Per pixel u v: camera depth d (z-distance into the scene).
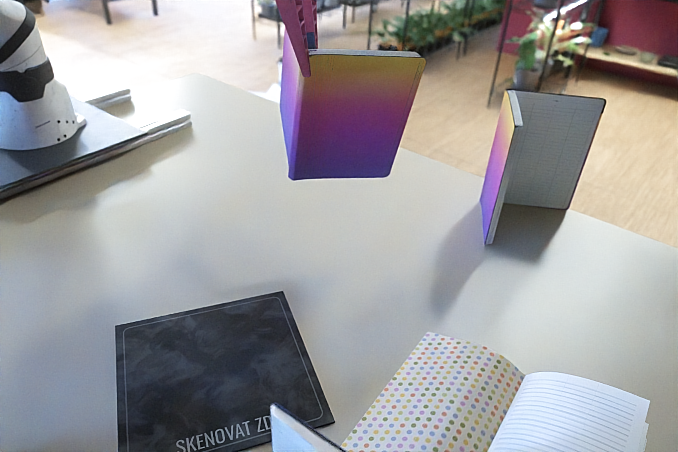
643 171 3.027
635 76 4.316
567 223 0.915
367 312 0.716
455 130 3.371
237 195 0.941
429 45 4.195
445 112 3.601
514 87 3.644
